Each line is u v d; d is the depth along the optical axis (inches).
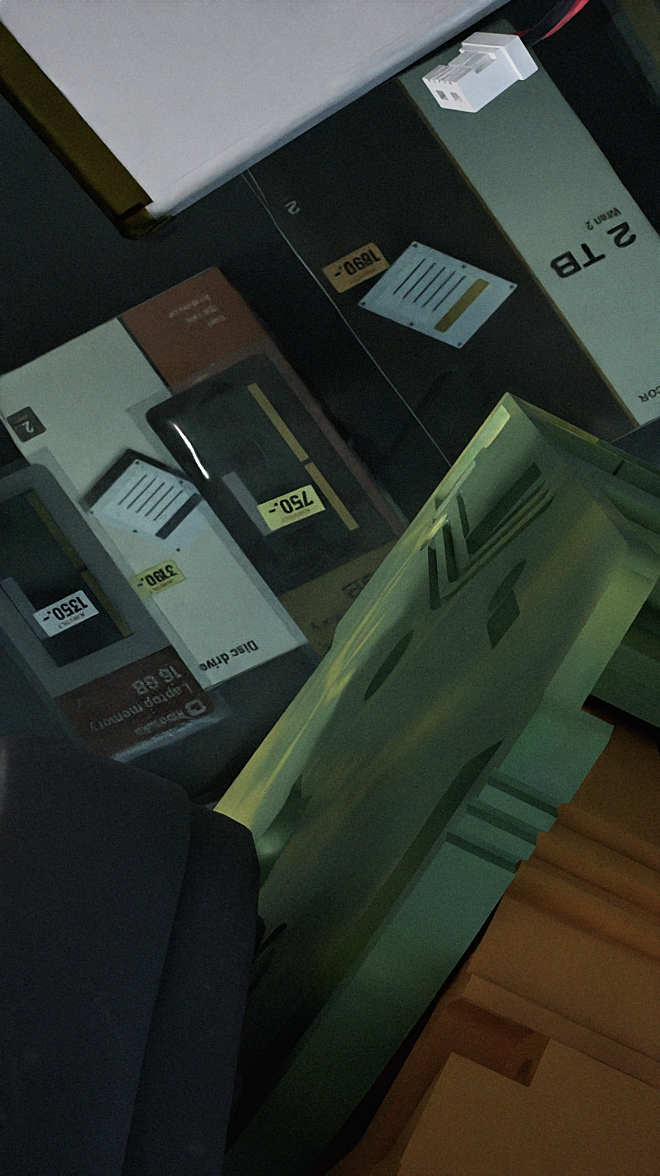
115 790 2.39
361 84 5.01
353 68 4.97
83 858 2.21
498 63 4.98
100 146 5.07
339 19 4.94
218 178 5.11
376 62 4.97
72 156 5.08
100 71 5.01
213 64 4.99
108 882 2.19
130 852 2.26
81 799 2.34
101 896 2.16
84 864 2.20
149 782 2.48
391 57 4.96
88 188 5.10
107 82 5.02
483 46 5.03
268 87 5.00
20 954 2.01
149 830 2.32
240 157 5.06
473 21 5.08
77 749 2.54
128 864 2.23
